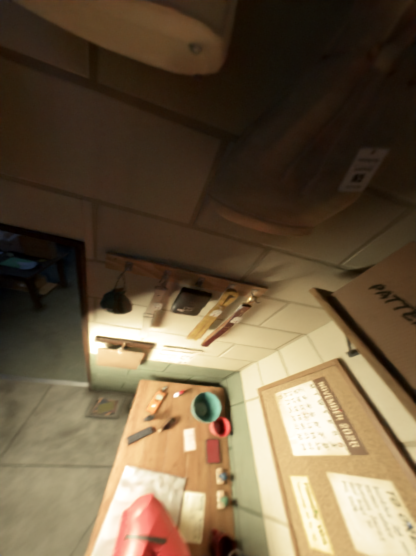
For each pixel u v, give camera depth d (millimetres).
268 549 669
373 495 468
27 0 185
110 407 1647
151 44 190
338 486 538
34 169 374
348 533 485
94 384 1571
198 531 794
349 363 643
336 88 199
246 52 259
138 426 1032
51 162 364
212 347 977
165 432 1044
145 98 295
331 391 650
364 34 181
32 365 1763
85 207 430
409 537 397
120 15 162
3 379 1614
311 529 560
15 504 1130
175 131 325
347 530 489
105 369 1276
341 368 642
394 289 376
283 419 787
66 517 1141
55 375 1747
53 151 350
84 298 667
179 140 334
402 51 181
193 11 155
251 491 823
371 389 561
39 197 414
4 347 1824
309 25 242
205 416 1152
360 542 459
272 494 728
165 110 306
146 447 970
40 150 350
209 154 348
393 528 421
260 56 261
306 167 249
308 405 708
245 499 836
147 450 961
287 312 724
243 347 967
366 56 185
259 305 693
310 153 242
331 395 645
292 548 601
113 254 513
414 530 395
